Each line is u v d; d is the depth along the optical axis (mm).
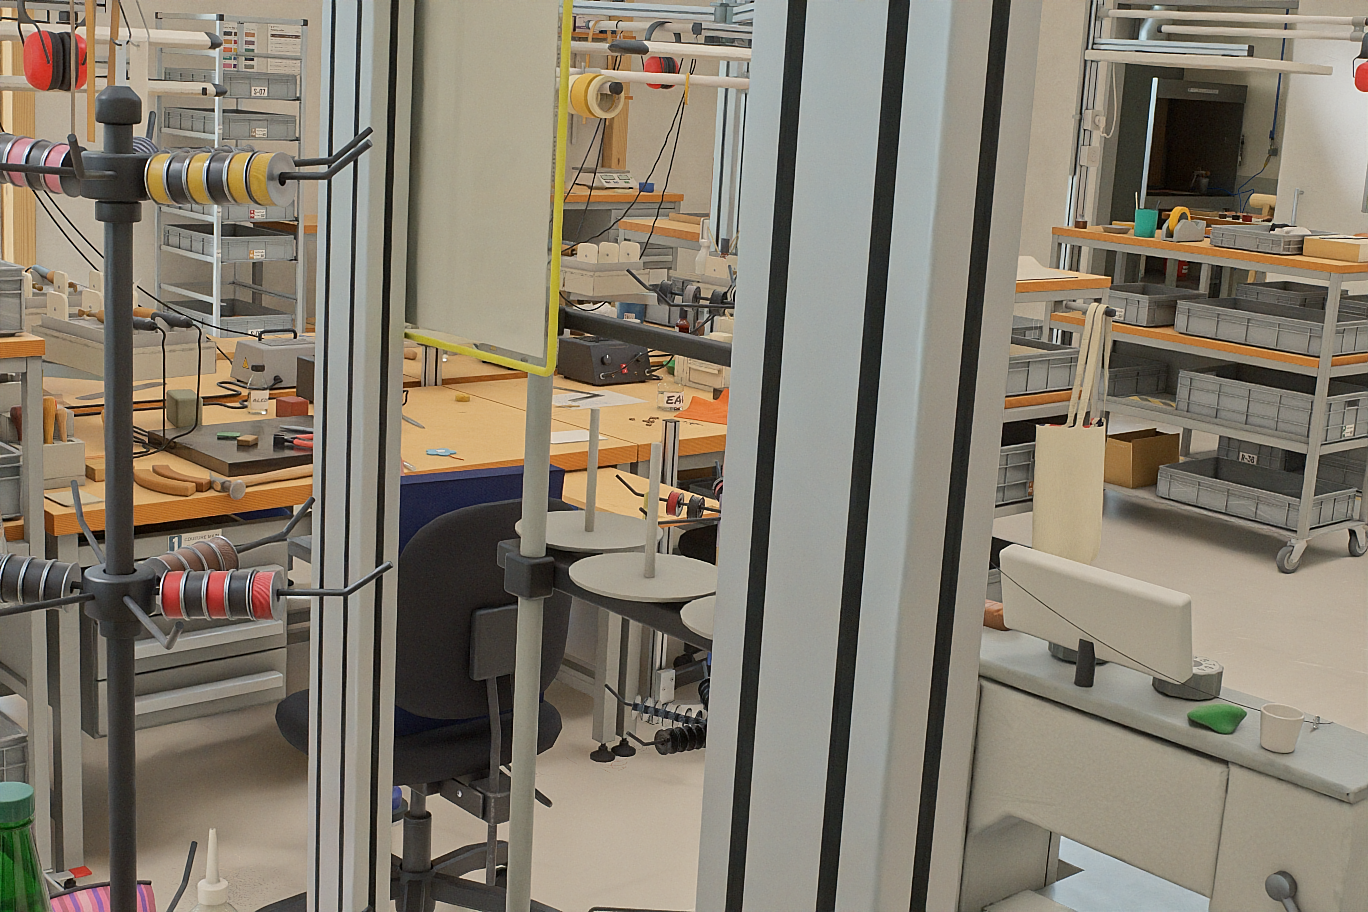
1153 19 13514
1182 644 1450
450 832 3816
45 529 3259
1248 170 13890
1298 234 6323
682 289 5972
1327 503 6441
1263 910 1403
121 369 888
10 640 3280
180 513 3390
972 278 526
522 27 1371
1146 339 6678
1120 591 1476
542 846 3776
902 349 514
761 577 578
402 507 2941
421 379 4728
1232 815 1416
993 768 1591
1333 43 8456
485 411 4394
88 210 8739
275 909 3157
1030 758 1558
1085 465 5012
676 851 3792
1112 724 1497
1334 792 1341
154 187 855
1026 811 1567
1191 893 1709
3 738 3229
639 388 4830
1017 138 517
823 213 532
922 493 519
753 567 572
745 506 569
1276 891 1379
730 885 594
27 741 3266
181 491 3402
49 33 3067
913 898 567
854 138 520
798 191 539
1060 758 1534
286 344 4515
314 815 1621
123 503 902
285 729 3121
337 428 1527
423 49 1473
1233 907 1423
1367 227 8419
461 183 1450
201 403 4000
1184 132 14154
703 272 5358
